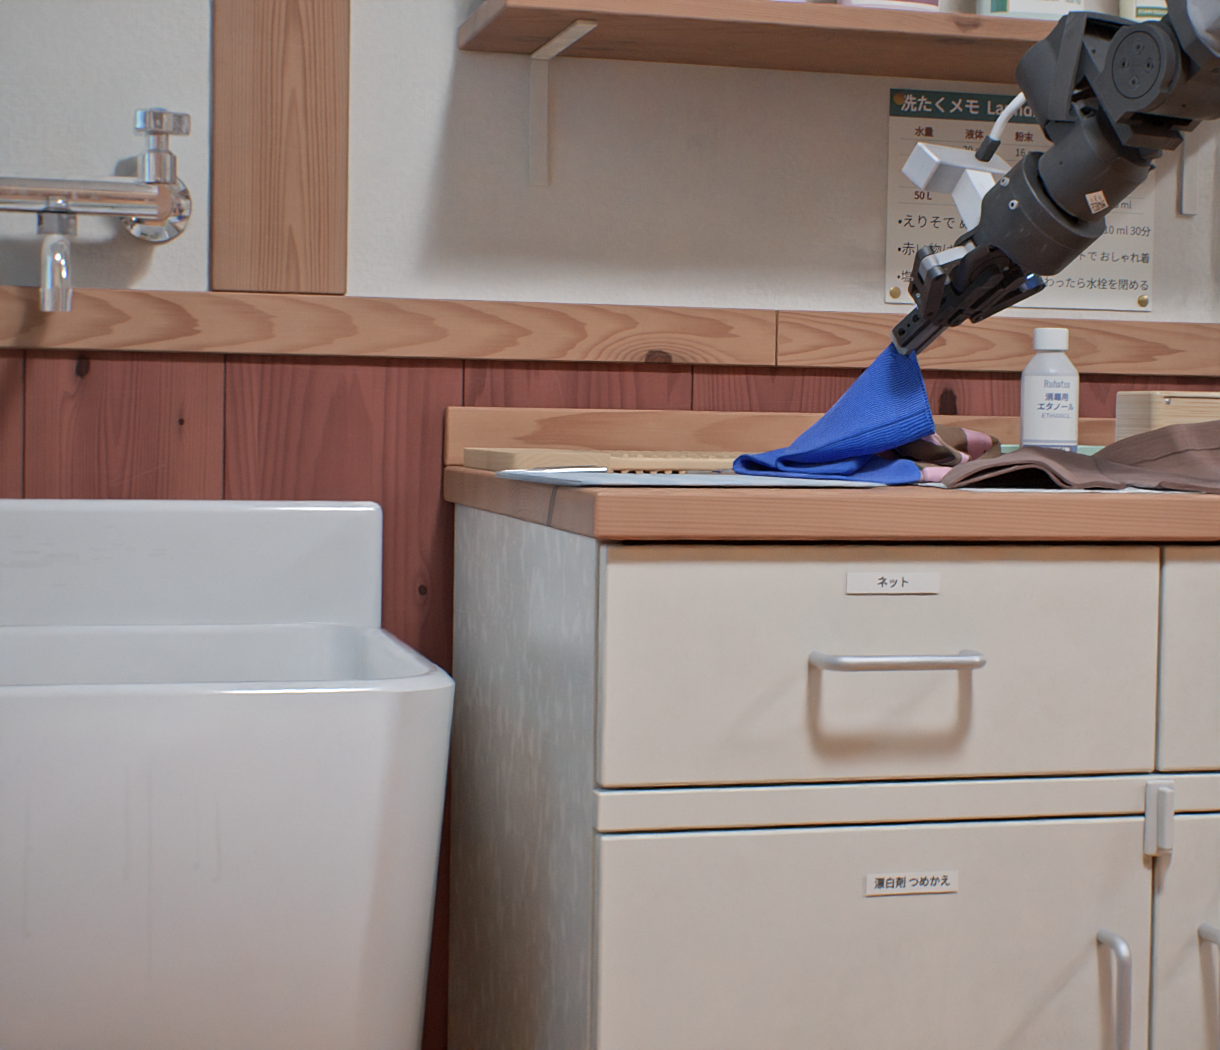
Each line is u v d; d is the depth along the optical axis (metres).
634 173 1.965
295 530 1.866
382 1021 1.502
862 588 1.435
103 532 1.824
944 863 1.459
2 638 1.789
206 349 1.854
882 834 1.446
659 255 1.974
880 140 2.026
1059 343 1.841
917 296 1.594
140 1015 1.454
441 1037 1.940
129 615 1.832
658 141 1.970
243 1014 1.472
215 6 1.852
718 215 1.988
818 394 2.011
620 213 1.963
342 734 1.470
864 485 1.479
